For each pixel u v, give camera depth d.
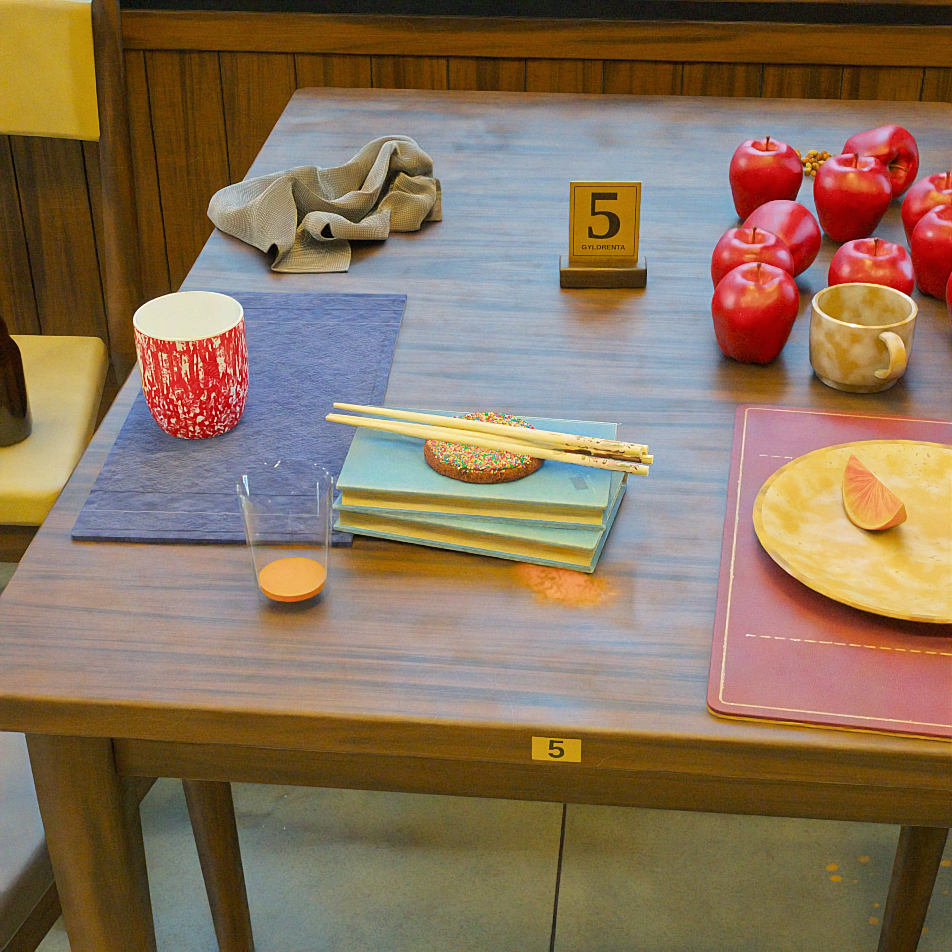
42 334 2.357
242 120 2.162
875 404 1.384
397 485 1.201
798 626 1.123
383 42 2.085
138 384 1.427
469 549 1.204
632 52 2.059
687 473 1.297
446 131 1.925
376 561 1.202
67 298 2.323
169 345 1.287
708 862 1.993
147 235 2.260
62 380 2.046
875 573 1.163
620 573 1.186
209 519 1.243
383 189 1.735
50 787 1.165
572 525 1.193
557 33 2.057
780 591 1.157
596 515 1.192
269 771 1.157
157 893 1.961
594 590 1.169
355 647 1.118
